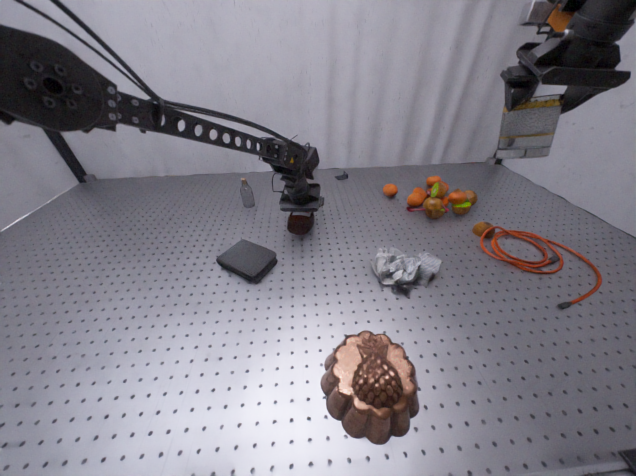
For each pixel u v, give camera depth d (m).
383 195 0.877
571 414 0.343
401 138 1.022
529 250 0.627
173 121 0.330
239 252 0.595
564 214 0.761
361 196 0.874
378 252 0.585
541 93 0.899
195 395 0.370
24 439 0.328
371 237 0.680
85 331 0.459
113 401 0.364
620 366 0.393
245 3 0.730
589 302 0.495
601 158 0.726
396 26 0.792
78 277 0.572
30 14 0.704
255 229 0.719
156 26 0.746
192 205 0.839
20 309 0.500
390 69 0.867
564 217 0.748
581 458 0.305
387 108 0.949
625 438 0.319
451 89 0.924
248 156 1.026
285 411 0.352
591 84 0.313
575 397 0.359
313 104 0.919
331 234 0.694
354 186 0.939
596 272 0.555
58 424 0.341
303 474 0.298
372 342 0.373
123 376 0.393
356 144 1.030
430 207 0.720
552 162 0.871
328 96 0.904
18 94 0.176
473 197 0.771
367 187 0.931
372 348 0.362
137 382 0.386
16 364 0.410
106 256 0.632
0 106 0.171
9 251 0.653
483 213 0.772
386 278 0.555
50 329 0.463
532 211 0.778
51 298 0.523
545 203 0.820
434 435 0.327
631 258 0.597
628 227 0.677
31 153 0.835
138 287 0.545
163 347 0.432
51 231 0.726
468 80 0.907
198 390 0.380
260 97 0.893
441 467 0.301
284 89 0.879
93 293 0.536
